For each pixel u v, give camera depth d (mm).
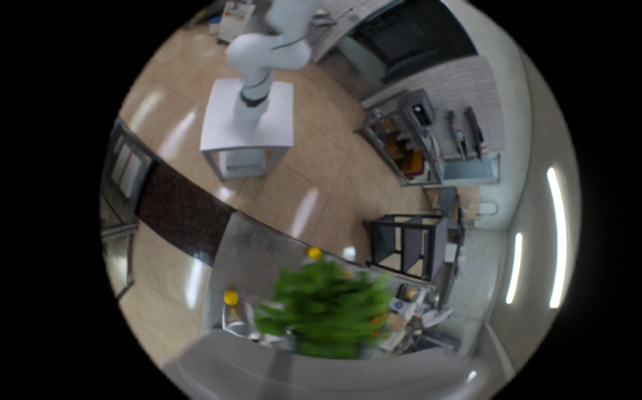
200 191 936
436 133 1968
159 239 625
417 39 1907
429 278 1372
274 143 587
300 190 1567
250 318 402
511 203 2008
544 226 604
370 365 67
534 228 932
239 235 512
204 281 910
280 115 589
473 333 2171
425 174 3705
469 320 2558
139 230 442
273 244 603
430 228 1338
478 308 2585
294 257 662
